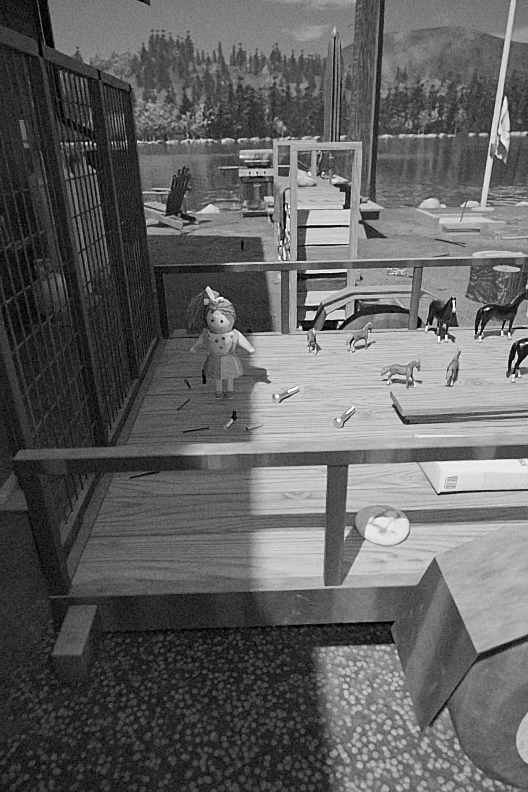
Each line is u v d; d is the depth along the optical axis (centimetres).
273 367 214.4
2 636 155.0
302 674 142.1
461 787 116.7
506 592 91.4
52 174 122.5
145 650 149.8
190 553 119.3
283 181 464.6
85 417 276.7
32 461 94.0
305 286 359.9
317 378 203.8
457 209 994.4
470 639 88.1
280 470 148.2
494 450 95.6
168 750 125.1
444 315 227.8
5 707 135.4
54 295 409.6
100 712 133.8
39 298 410.0
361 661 145.3
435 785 117.2
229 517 130.3
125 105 198.2
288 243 376.0
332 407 181.9
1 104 404.0
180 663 145.9
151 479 145.6
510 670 96.1
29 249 448.3
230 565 115.7
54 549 103.2
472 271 450.9
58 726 130.8
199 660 146.6
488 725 100.4
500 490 137.9
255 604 110.4
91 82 155.9
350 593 109.8
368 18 827.3
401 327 257.7
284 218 423.9
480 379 200.0
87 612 106.2
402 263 236.2
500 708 98.2
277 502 135.3
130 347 194.2
